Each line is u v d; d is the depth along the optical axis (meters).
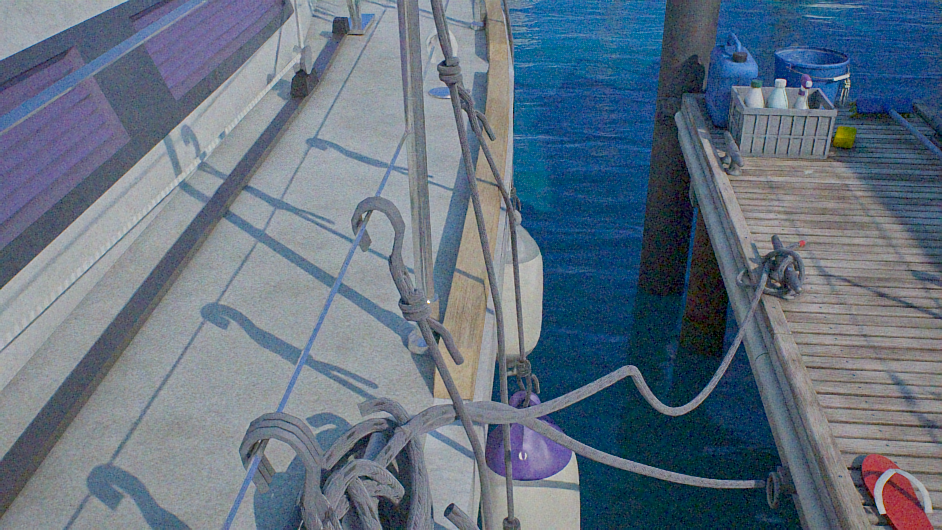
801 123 3.270
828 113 3.237
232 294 1.392
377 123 2.053
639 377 1.514
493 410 1.142
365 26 2.703
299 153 1.885
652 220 4.247
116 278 1.422
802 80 3.304
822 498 1.814
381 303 1.384
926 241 2.743
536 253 2.984
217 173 1.783
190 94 1.837
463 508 1.014
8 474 1.006
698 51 3.835
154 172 1.638
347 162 1.853
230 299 1.379
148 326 1.308
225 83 2.002
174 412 1.141
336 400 1.174
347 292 1.408
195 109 1.840
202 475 1.045
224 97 1.983
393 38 2.669
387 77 2.346
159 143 1.675
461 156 1.900
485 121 1.608
